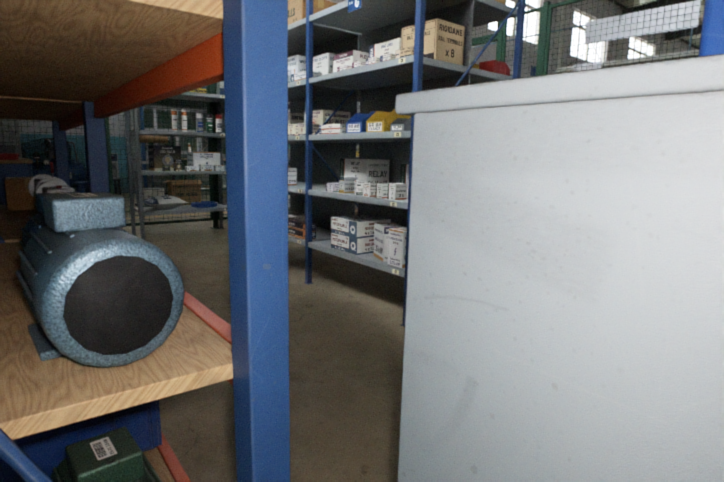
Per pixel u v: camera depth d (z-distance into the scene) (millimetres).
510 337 383
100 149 1421
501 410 397
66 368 558
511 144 365
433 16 2607
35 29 558
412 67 2329
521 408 381
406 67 2333
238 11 474
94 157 1415
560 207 337
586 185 320
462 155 404
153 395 530
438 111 424
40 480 438
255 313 533
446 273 433
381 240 2604
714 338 267
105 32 573
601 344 322
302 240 3185
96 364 536
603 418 326
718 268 263
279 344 561
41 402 480
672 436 290
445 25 2332
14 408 466
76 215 601
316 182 3748
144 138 7292
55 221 586
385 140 2735
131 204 4778
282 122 515
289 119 3629
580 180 323
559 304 345
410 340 482
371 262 2599
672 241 281
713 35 346
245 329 538
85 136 1412
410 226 465
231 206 536
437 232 437
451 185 418
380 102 3038
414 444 493
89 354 527
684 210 274
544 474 368
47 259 543
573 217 330
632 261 301
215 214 5413
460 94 395
